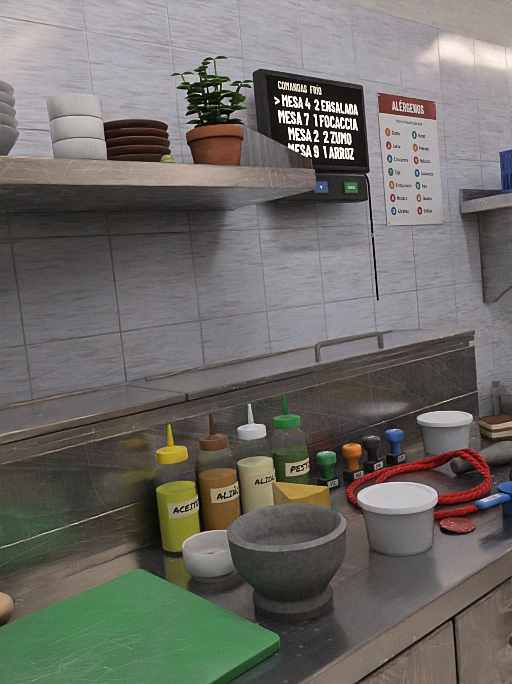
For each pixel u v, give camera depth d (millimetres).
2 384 1213
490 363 2262
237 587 889
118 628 786
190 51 1467
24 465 937
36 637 784
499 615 915
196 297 1486
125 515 1040
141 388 1209
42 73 1254
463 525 1016
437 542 969
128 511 1044
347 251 1799
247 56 1570
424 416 1459
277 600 791
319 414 1313
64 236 1287
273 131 1523
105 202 1196
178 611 813
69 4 1287
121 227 1364
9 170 919
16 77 1223
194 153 1292
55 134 1055
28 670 716
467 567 881
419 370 1518
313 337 1721
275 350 1637
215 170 1144
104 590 891
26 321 1240
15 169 924
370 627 758
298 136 1573
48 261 1266
